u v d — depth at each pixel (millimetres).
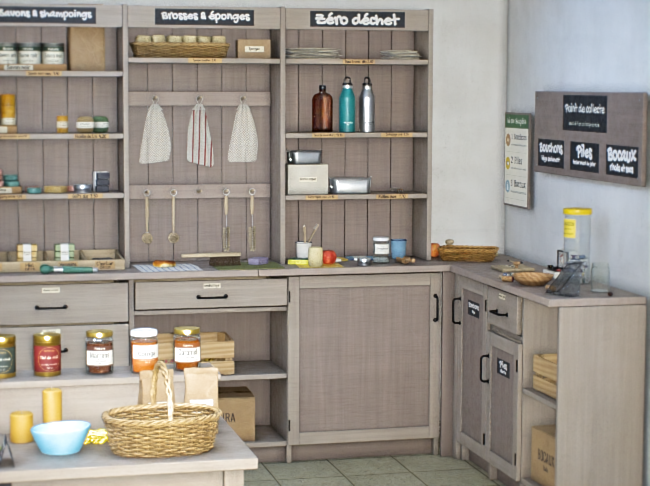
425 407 7209
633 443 6128
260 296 6966
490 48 7541
